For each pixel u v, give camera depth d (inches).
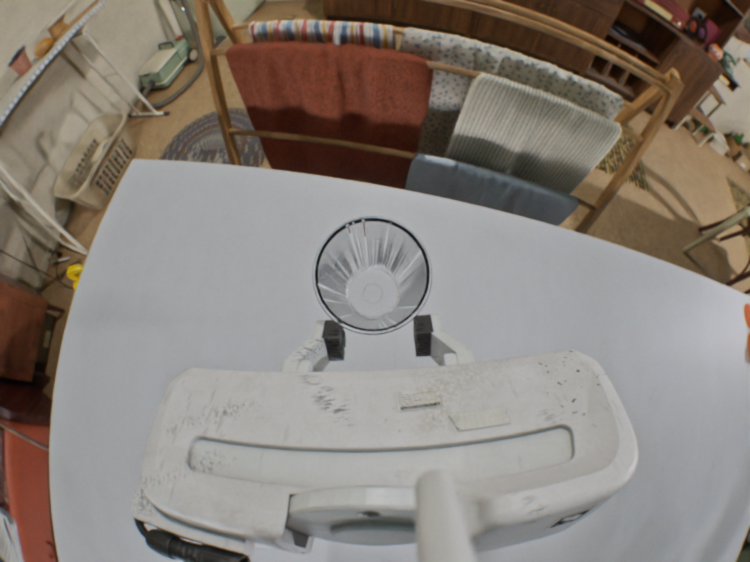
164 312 17.27
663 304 18.19
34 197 39.23
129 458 13.95
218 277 18.12
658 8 36.29
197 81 63.18
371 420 4.27
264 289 17.98
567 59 62.41
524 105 21.57
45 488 24.10
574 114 20.52
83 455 13.41
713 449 13.84
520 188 28.49
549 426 3.77
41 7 20.24
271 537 2.82
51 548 19.07
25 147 33.02
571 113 20.47
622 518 13.02
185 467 3.48
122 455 13.94
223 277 18.13
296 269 18.42
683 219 54.35
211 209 19.64
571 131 22.54
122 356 16.15
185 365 16.30
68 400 14.61
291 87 25.43
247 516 2.96
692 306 18.16
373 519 2.96
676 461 14.04
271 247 18.83
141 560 11.20
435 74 25.57
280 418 4.34
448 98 28.67
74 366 15.52
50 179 42.71
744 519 9.68
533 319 17.76
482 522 2.67
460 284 18.37
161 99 61.54
